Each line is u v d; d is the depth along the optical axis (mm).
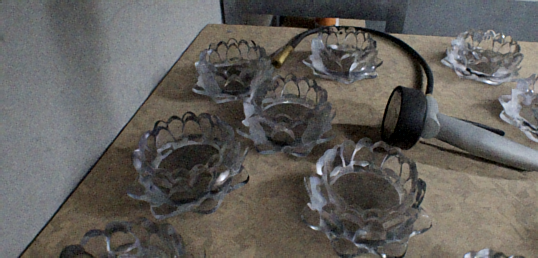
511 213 296
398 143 331
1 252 246
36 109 266
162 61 461
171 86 444
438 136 345
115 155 342
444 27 1590
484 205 303
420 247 269
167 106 409
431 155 352
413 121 319
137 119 388
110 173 323
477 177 329
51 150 283
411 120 319
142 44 409
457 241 274
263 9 681
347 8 666
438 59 517
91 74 324
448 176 329
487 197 310
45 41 269
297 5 671
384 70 487
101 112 342
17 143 252
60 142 292
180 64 489
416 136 322
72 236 270
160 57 455
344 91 443
